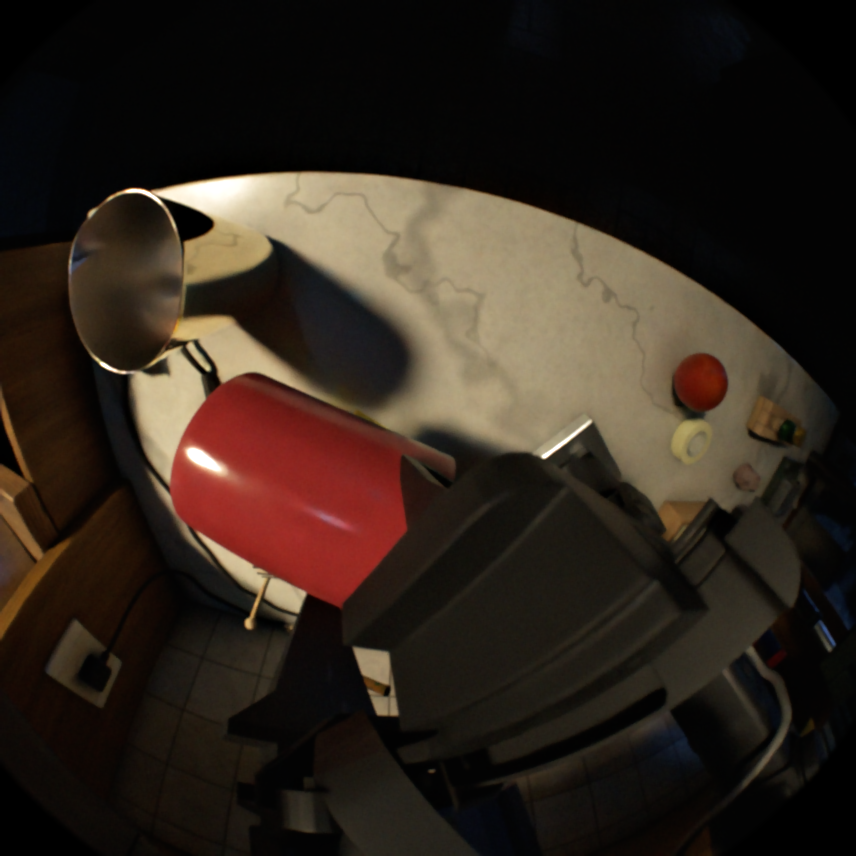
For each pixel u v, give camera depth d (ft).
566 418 0.883
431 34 1.742
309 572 0.313
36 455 0.536
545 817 0.544
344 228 0.649
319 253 0.675
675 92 1.637
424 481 0.237
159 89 1.653
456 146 2.601
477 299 0.733
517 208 0.623
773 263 2.692
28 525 0.473
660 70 1.467
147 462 0.942
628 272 0.679
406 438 0.419
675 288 0.684
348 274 0.702
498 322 0.758
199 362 0.789
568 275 0.696
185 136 2.220
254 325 0.751
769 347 0.733
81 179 2.066
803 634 0.700
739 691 0.201
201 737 0.736
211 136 2.302
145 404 0.844
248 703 0.994
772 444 0.959
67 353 0.640
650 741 0.802
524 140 2.513
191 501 0.312
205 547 1.142
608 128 2.272
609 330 0.758
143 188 2.473
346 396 0.848
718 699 0.227
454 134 2.526
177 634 1.185
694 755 0.577
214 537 0.333
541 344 0.783
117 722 0.523
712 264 2.968
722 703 0.215
